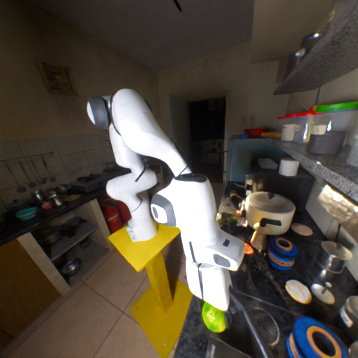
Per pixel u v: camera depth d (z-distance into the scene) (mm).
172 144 383
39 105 1344
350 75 597
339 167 312
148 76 2823
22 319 948
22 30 1168
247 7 1514
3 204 1172
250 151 1332
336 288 453
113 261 1538
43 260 1065
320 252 472
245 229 769
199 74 2695
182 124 2846
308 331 298
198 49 2301
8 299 878
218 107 3586
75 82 1620
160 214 287
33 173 1346
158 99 3225
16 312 917
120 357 838
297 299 433
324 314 393
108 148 2118
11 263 887
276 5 736
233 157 1425
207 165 5174
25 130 1270
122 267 1458
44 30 1306
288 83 734
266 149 1265
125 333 950
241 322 399
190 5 1438
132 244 695
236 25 1795
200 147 5116
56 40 1404
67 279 1332
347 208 302
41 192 1323
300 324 320
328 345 283
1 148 1135
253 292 472
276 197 734
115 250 1687
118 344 897
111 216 1792
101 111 379
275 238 580
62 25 1433
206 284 270
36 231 1408
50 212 1135
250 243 674
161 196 296
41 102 1356
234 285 500
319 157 408
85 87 1730
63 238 1376
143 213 669
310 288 463
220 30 1872
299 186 800
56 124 1492
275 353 333
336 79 696
